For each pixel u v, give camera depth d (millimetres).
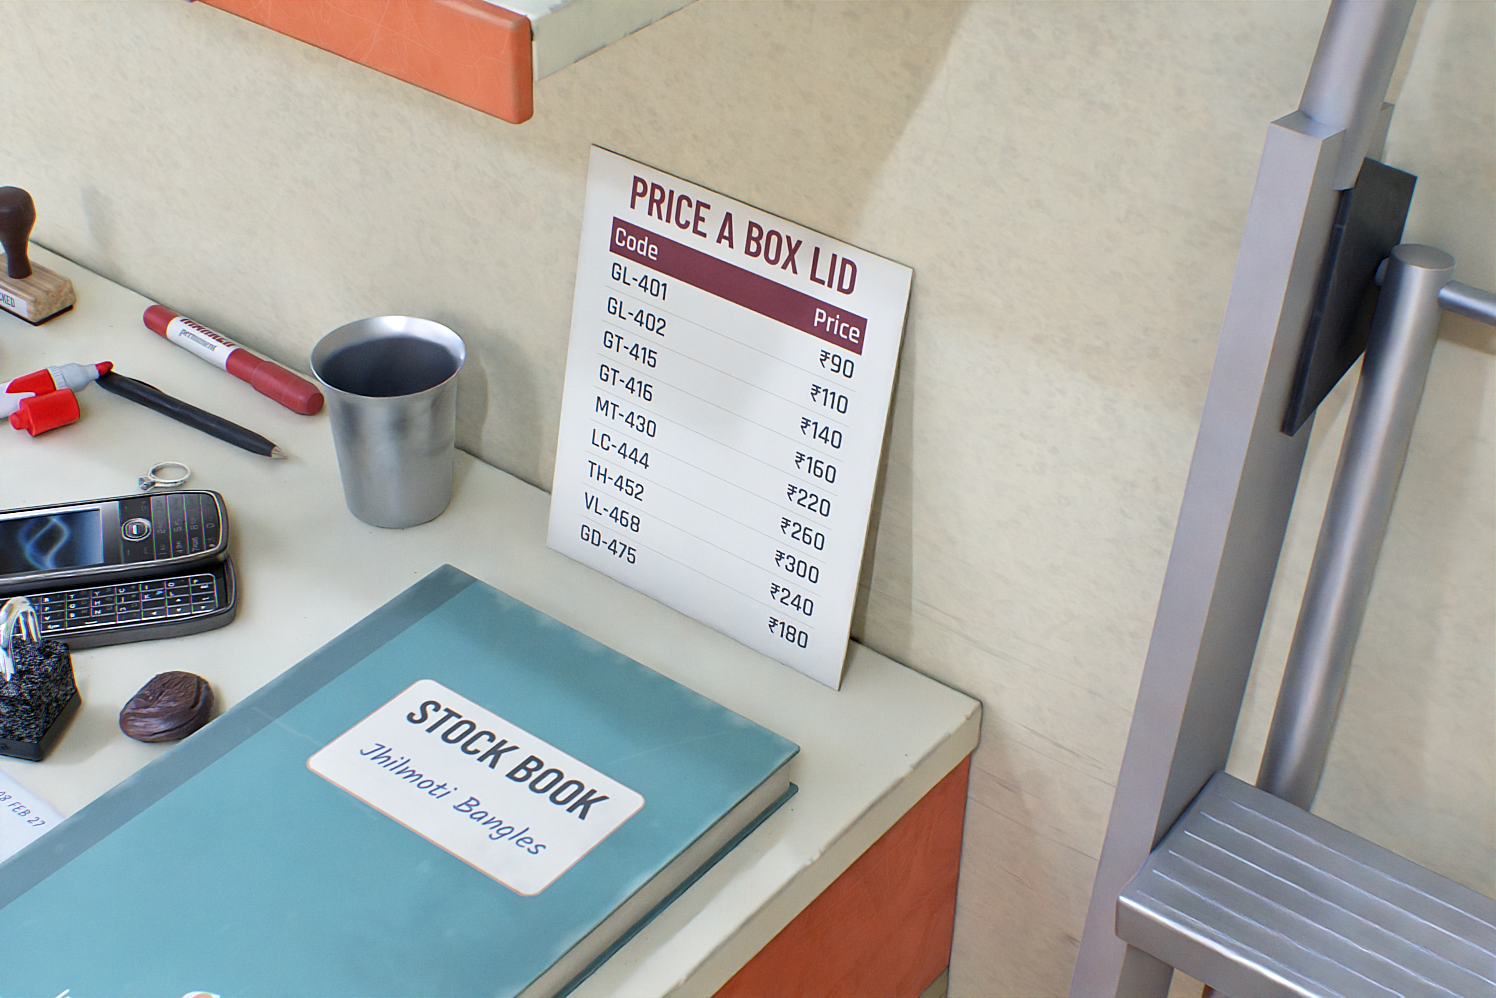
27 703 996
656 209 1047
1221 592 825
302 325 1255
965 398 993
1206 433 799
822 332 1013
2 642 987
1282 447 820
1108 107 884
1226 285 887
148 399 1229
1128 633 996
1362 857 858
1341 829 870
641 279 1064
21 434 1214
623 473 1104
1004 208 935
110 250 1335
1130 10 859
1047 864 1092
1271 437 807
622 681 1031
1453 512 872
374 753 990
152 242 1306
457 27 653
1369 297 822
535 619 1064
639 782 980
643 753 994
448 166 1126
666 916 952
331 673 1031
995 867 1114
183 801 964
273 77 1176
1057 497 986
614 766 987
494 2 652
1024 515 1002
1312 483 904
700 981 938
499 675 1032
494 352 1168
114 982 885
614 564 1125
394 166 1150
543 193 1094
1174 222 889
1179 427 931
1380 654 921
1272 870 856
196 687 1036
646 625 1101
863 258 989
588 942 921
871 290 991
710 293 1043
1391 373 817
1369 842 865
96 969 890
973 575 1037
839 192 984
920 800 1057
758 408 1045
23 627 1009
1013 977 1142
